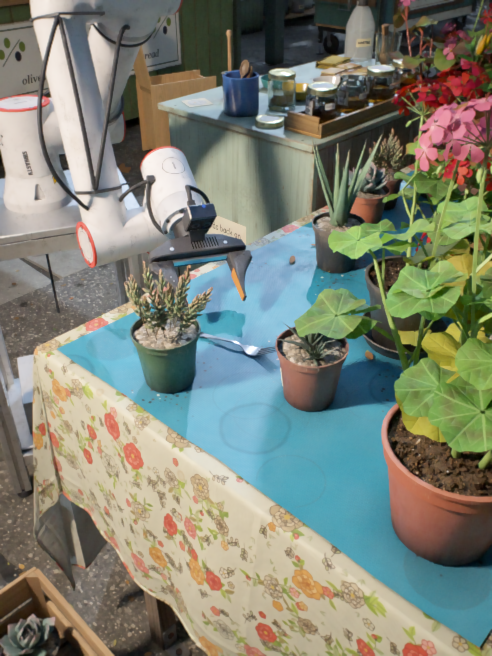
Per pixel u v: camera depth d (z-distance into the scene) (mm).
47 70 1002
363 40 1952
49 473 1082
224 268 1132
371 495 706
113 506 933
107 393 856
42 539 1178
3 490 1690
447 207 577
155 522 851
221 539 750
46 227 1325
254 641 777
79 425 932
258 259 1159
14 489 1693
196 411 822
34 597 1097
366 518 680
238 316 1005
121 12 1018
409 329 876
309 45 6484
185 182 1040
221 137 1530
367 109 1465
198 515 773
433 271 501
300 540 661
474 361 441
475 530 584
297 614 705
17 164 1341
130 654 1324
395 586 613
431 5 6019
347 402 834
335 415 814
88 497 1028
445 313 521
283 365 794
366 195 1197
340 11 5760
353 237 522
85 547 1232
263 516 689
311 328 557
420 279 480
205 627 830
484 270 532
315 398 802
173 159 1061
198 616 835
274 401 837
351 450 763
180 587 862
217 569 769
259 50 6304
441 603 598
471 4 6567
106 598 1429
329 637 684
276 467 741
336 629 670
